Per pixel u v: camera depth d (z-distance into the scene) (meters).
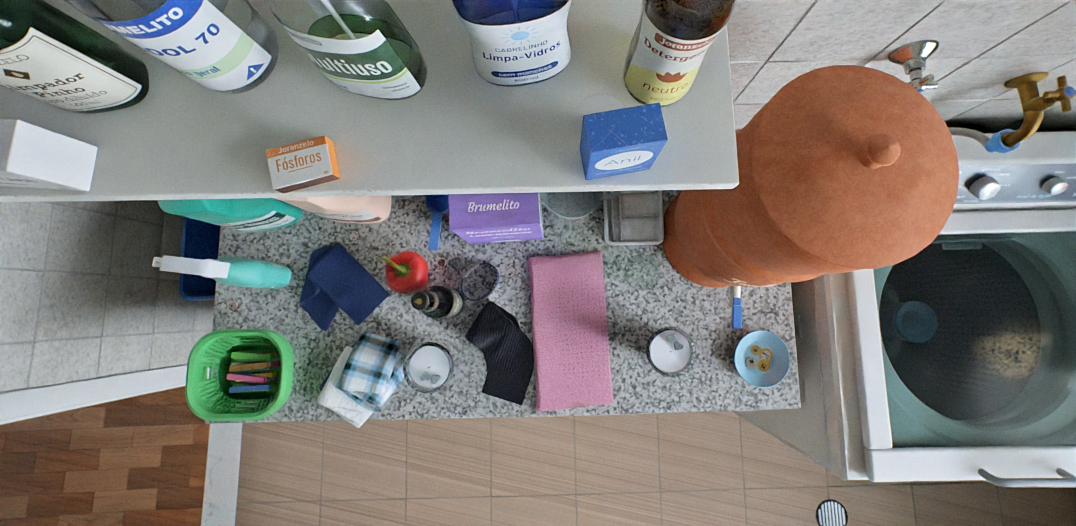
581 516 1.772
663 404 0.983
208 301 1.620
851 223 0.502
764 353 0.994
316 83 0.451
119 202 1.305
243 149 0.441
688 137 0.448
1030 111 0.785
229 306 1.000
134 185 0.435
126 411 1.806
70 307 1.174
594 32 0.461
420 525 1.761
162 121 0.444
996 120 0.983
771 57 0.710
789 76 0.770
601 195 1.043
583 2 0.466
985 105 0.905
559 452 1.803
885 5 0.591
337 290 0.996
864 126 0.508
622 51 0.459
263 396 0.959
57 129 0.442
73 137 0.441
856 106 0.514
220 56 0.393
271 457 1.789
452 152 0.443
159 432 1.796
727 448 1.812
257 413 0.897
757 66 0.736
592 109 0.450
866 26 0.635
